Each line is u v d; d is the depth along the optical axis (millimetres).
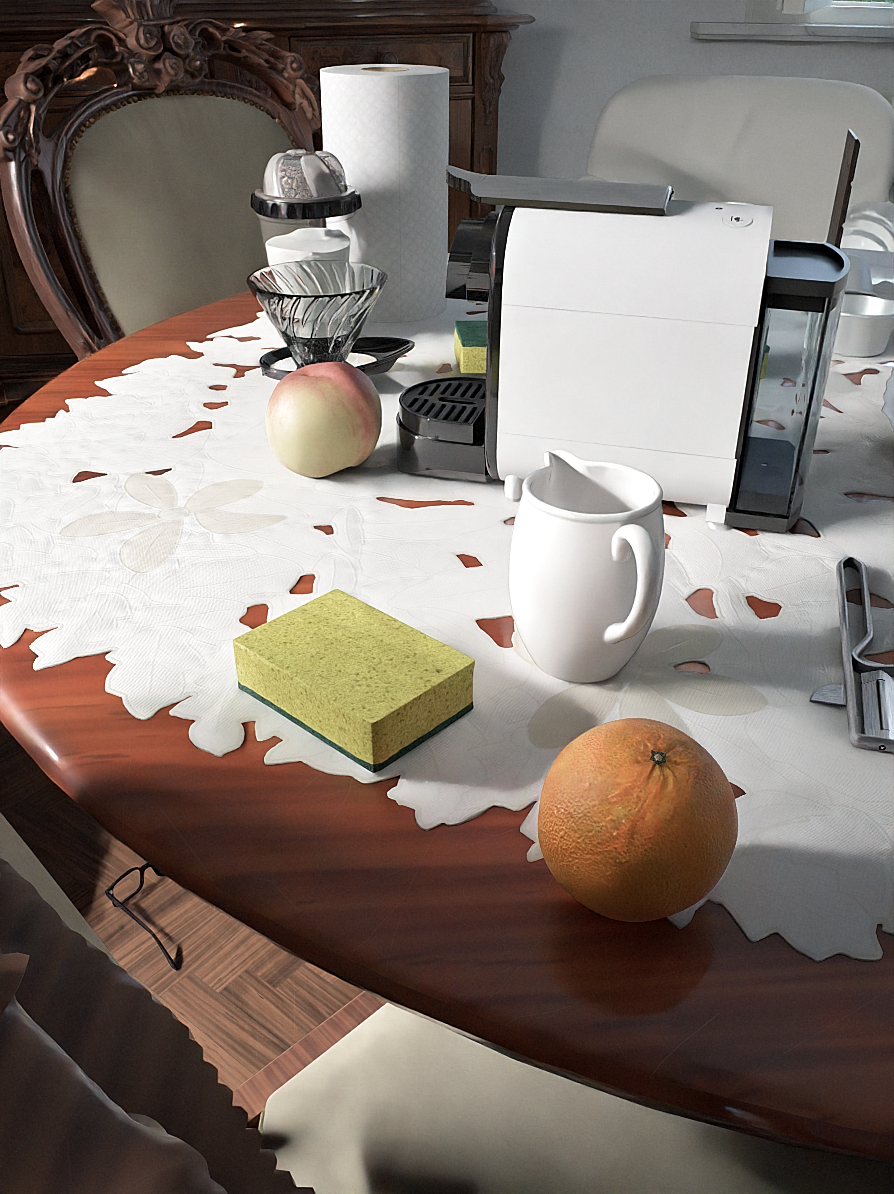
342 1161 630
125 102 1411
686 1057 370
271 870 444
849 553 680
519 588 535
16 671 565
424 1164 618
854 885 437
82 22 2574
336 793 485
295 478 771
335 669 513
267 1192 115
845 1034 377
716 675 565
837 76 3340
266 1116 684
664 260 631
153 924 1425
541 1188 603
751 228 628
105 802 484
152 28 1405
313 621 550
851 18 3256
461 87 2923
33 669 567
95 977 123
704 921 422
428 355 1007
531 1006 388
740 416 657
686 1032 378
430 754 508
